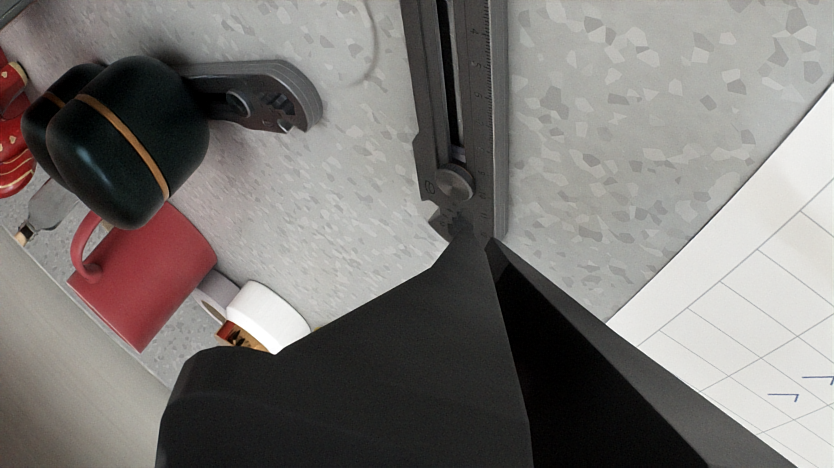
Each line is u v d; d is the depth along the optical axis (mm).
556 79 149
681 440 60
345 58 191
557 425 83
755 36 106
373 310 62
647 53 127
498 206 192
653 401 68
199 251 445
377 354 53
